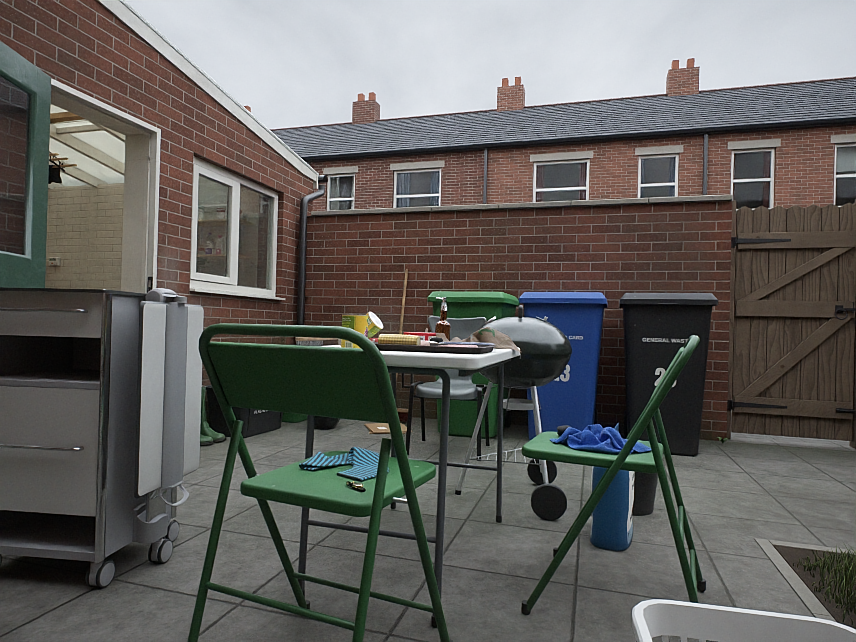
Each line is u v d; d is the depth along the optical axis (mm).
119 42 3170
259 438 3766
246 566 1787
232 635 1391
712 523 2311
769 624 1008
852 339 3981
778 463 3434
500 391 2210
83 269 5914
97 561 1581
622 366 4317
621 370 4319
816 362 4045
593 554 1957
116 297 1635
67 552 1597
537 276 4517
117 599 1555
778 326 4118
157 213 3475
